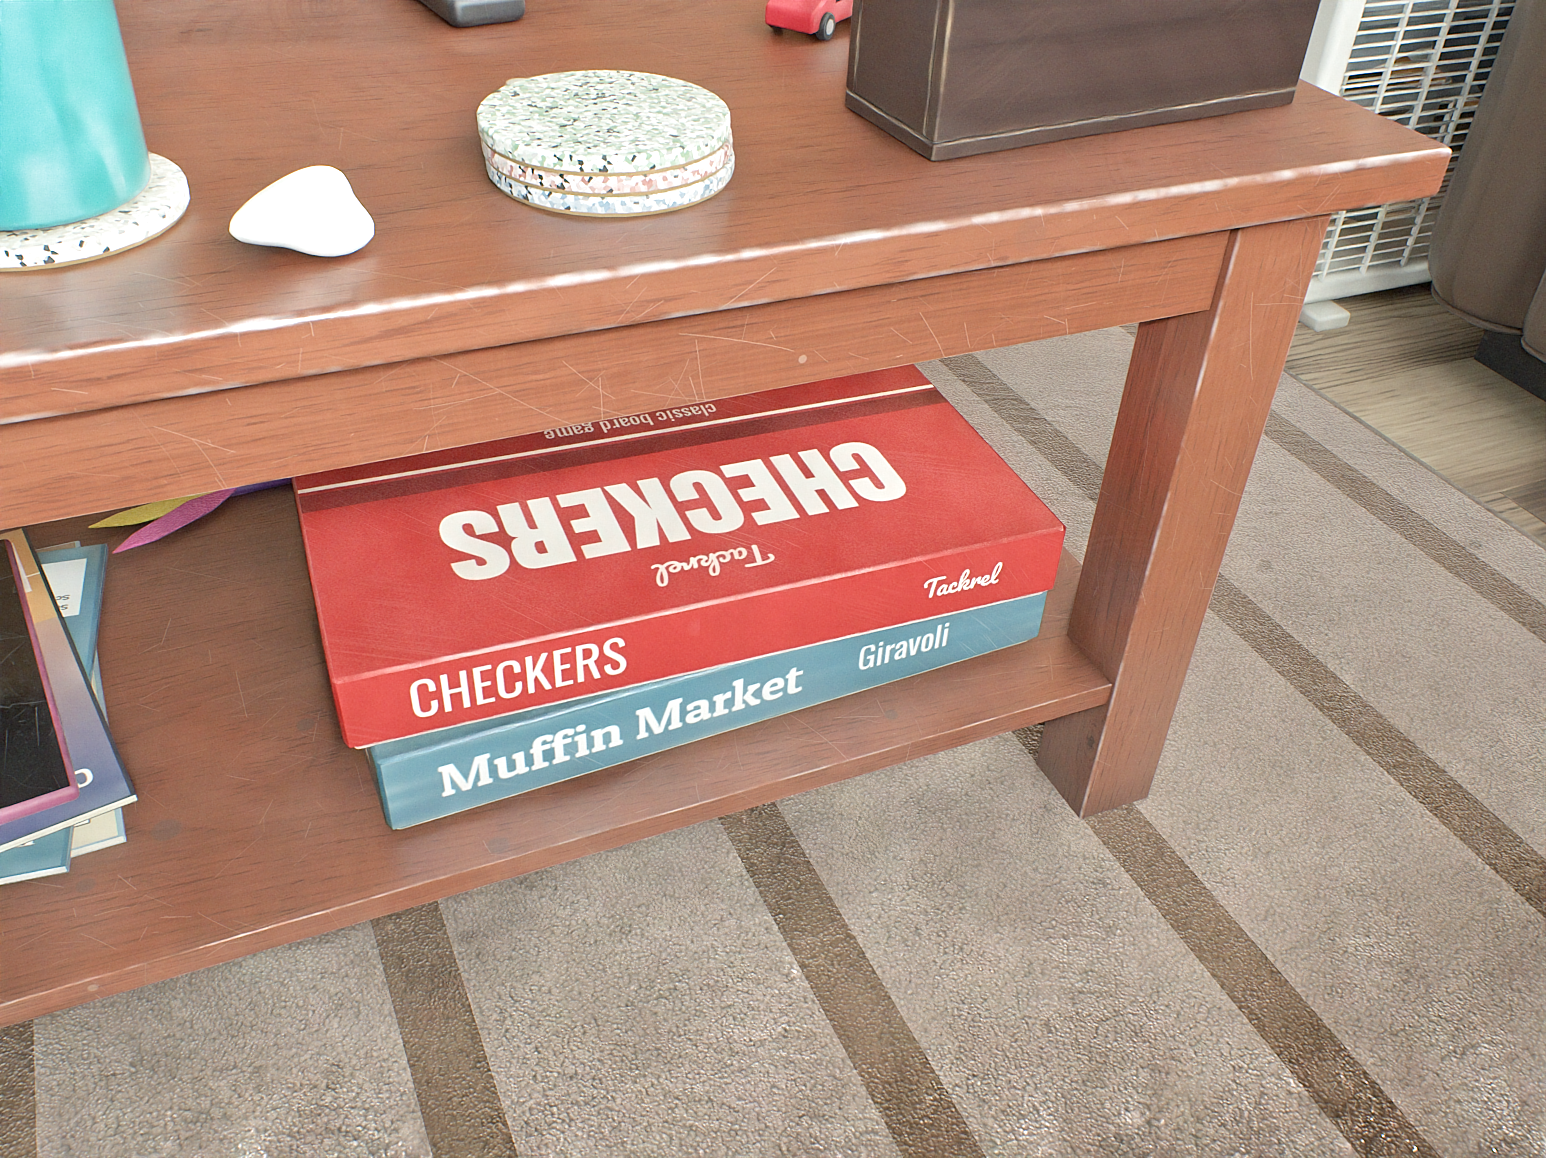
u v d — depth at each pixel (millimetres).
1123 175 561
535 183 503
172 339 425
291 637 808
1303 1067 735
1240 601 1060
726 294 496
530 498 750
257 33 666
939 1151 689
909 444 810
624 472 774
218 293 446
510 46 665
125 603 826
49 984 613
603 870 824
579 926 790
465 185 525
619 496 755
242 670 783
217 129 562
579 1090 708
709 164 516
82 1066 707
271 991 748
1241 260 633
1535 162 1182
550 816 704
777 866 832
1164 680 816
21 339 416
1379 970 788
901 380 871
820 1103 707
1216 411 689
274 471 505
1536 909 828
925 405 847
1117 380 1332
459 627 660
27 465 467
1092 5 556
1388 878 843
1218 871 842
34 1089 696
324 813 700
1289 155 587
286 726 749
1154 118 606
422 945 776
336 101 594
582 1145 684
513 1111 697
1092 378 1334
